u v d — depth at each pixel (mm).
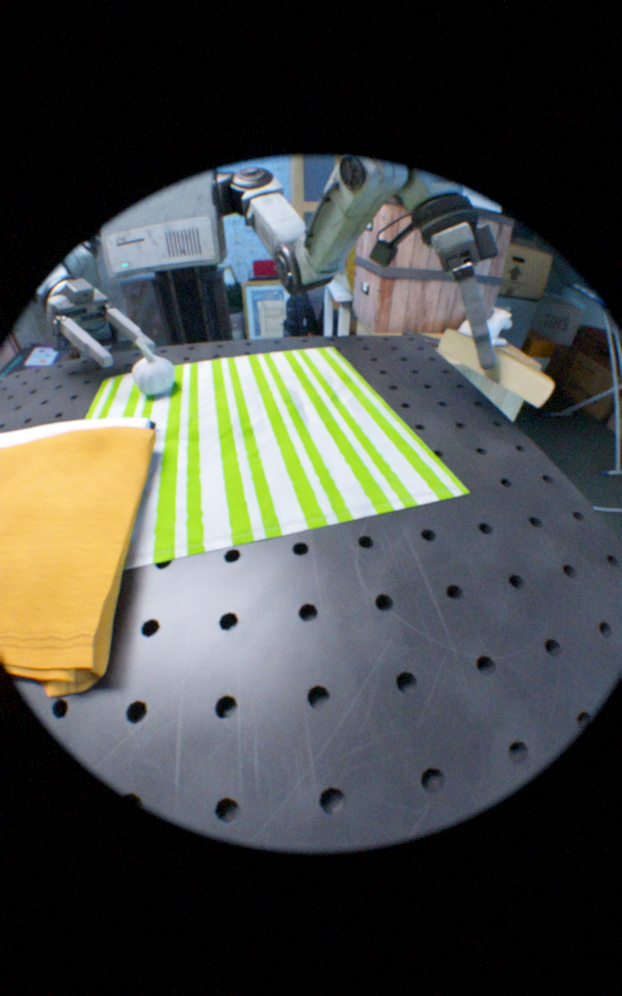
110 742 139
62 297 352
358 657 176
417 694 162
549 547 231
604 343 1744
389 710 156
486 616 193
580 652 172
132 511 226
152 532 238
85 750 133
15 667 151
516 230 1366
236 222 2396
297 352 499
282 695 162
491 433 341
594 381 1926
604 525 246
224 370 448
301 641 183
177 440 324
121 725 146
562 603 197
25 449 261
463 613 195
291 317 2429
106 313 402
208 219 521
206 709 155
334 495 268
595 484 1484
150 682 163
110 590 189
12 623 160
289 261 461
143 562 218
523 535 239
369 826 118
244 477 282
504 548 230
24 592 169
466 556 226
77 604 171
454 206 251
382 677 168
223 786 130
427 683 166
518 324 1645
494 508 260
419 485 278
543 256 1323
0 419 376
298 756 141
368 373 445
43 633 160
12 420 370
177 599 200
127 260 545
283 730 150
